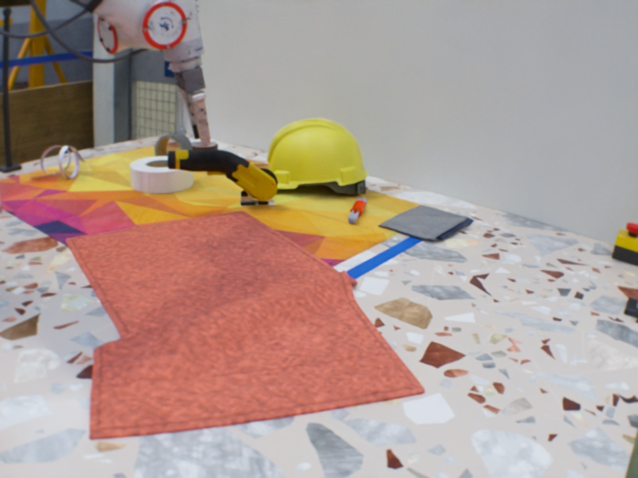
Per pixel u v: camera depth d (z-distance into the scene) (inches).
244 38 65.29
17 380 22.97
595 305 35.07
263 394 24.05
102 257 35.66
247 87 67.33
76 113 111.29
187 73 38.86
